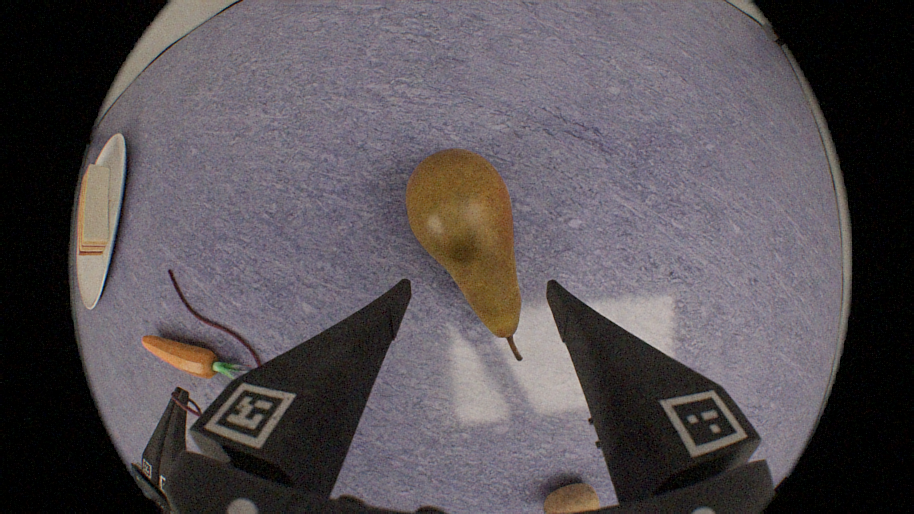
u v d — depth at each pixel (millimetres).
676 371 70
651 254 238
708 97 240
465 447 239
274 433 53
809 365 223
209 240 253
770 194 234
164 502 115
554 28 247
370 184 248
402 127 248
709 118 239
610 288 239
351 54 253
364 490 241
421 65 250
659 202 239
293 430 55
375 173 248
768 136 235
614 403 71
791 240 231
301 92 253
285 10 259
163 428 175
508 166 244
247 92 256
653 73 242
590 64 245
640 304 238
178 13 205
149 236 257
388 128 249
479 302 198
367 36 253
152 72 270
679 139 240
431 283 244
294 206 250
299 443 54
